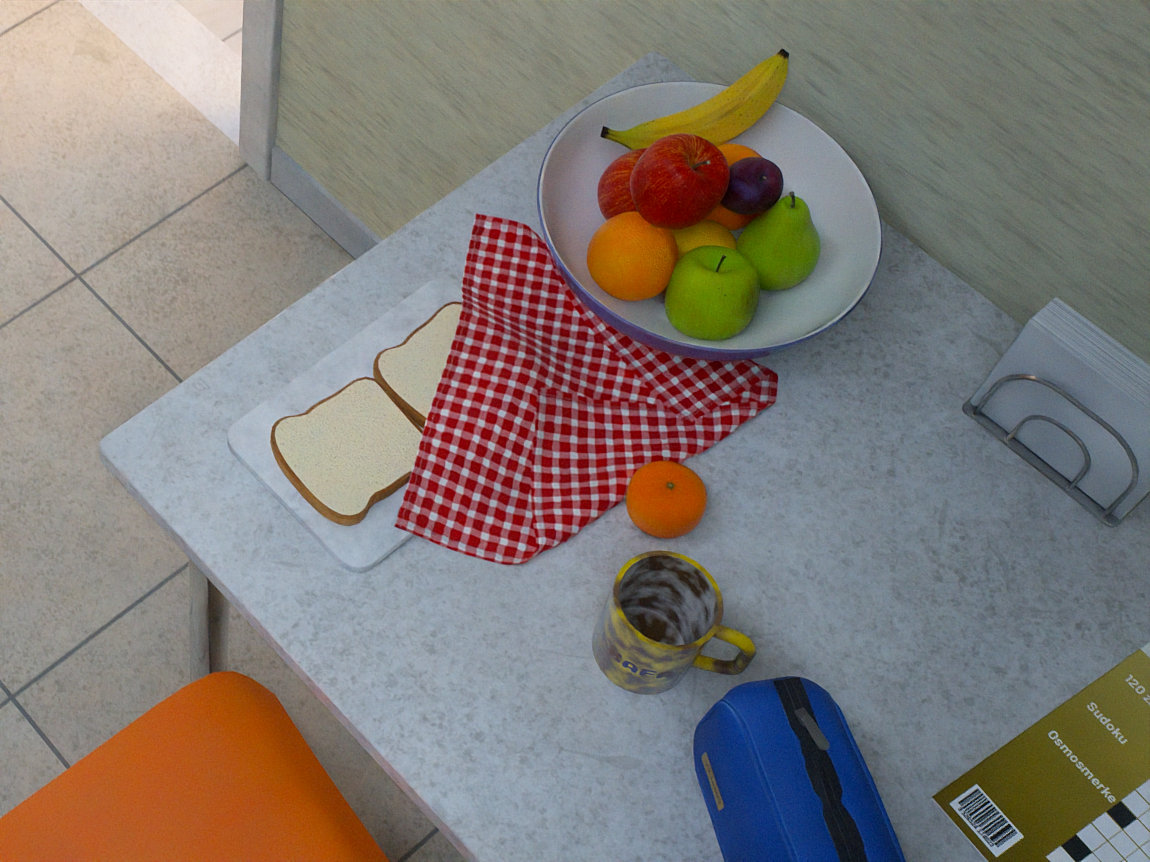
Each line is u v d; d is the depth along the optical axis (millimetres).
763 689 1171
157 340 2347
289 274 2408
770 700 1163
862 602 1334
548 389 1419
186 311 2374
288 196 2475
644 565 1265
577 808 1246
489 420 1399
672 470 1347
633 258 1409
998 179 1426
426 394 1414
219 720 1563
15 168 2517
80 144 2541
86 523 2193
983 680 1298
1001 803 1242
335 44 2154
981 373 1450
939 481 1393
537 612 1332
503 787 1255
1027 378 1351
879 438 1416
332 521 1363
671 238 1424
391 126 2157
